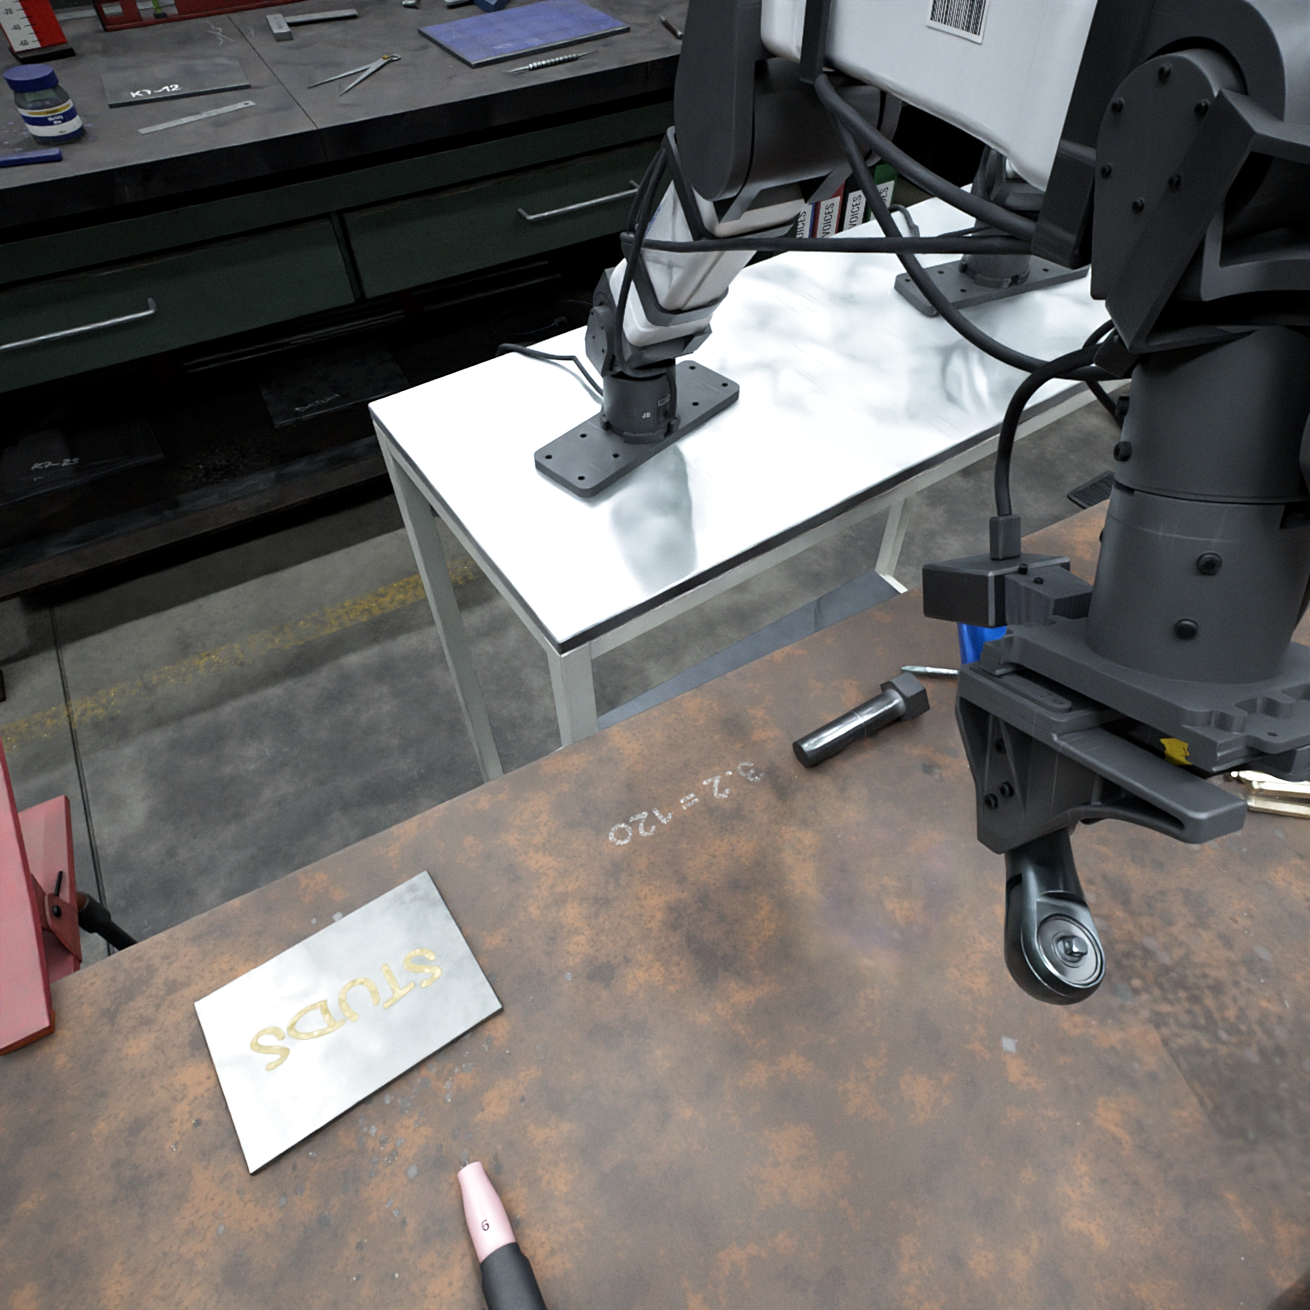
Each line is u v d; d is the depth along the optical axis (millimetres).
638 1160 452
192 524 1704
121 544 1671
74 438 1835
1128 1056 481
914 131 2721
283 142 1275
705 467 753
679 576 671
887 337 875
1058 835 359
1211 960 514
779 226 499
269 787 1579
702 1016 496
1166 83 218
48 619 1839
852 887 543
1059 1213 437
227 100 1349
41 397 1967
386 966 509
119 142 1253
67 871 594
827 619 1389
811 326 890
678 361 854
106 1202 445
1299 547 259
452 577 1905
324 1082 471
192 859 1493
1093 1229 433
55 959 546
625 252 604
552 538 699
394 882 548
